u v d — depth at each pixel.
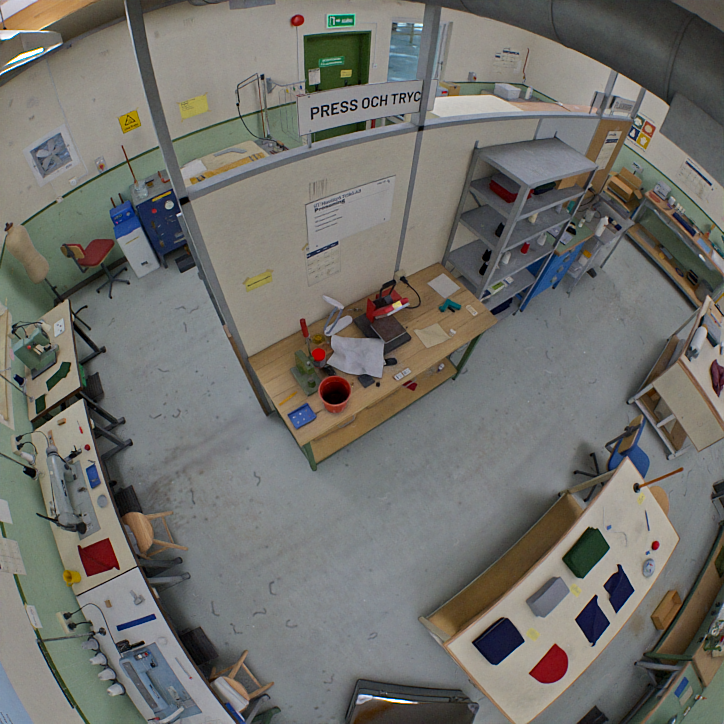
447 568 2.270
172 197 2.989
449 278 2.411
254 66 2.729
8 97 1.334
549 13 0.415
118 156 2.672
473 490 2.558
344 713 1.702
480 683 1.206
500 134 1.710
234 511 2.434
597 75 3.393
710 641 1.010
